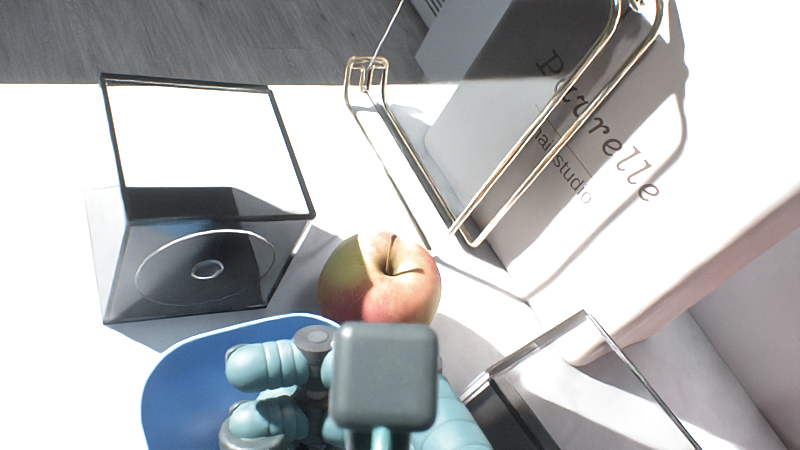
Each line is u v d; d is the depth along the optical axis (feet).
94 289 1.019
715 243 1.058
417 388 0.367
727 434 1.406
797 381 1.428
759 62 0.969
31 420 0.876
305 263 1.215
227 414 0.968
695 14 1.027
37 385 0.905
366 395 0.365
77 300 0.998
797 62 0.931
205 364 0.937
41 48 4.574
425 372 0.370
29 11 4.732
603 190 1.204
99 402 0.925
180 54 5.108
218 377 0.966
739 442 1.406
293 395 0.777
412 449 0.703
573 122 1.230
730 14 0.989
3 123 1.128
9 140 1.114
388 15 6.693
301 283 1.185
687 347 1.522
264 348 0.726
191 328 1.047
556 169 1.276
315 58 5.777
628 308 1.199
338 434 0.750
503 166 1.157
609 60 1.154
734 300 1.518
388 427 0.364
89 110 1.220
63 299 0.990
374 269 1.047
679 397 1.412
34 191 1.076
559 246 1.303
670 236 1.117
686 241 1.095
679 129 1.076
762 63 0.966
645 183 1.139
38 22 4.705
